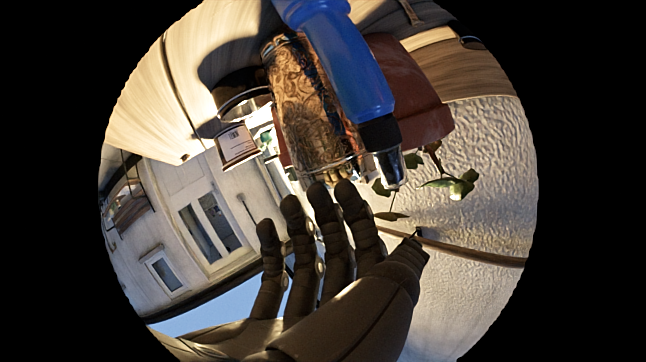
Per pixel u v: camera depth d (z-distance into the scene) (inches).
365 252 3.95
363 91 3.23
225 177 83.84
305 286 3.88
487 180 11.86
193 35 2.71
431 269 23.34
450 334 22.62
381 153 3.85
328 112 5.31
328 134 5.43
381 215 11.78
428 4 2.86
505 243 10.89
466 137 12.29
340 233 4.53
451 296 20.84
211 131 14.15
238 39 4.37
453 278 19.68
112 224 46.91
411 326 36.58
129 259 53.62
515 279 7.89
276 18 4.02
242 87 6.84
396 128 3.62
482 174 12.18
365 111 3.40
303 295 3.65
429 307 26.98
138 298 50.84
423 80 7.46
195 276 76.39
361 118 3.58
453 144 13.84
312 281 4.03
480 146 11.34
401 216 11.53
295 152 6.16
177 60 3.36
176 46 2.62
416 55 11.14
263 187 93.03
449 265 19.81
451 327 22.09
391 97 3.35
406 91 7.37
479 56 5.94
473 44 4.18
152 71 2.72
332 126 5.38
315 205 4.59
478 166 12.31
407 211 23.28
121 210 49.98
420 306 29.57
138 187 60.36
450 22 4.03
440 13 3.42
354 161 5.58
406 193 22.08
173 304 66.87
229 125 15.65
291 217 4.53
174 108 6.30
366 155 5.66
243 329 2.37
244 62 6.30
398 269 2.00
